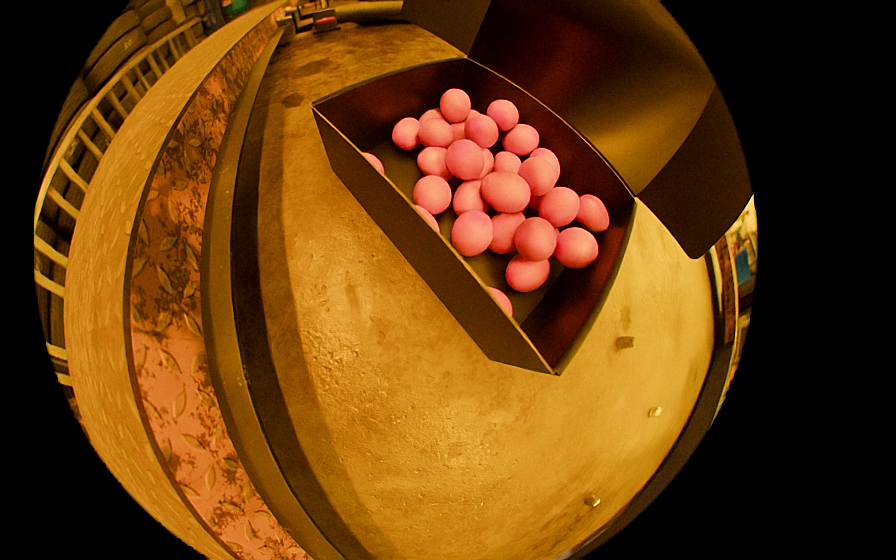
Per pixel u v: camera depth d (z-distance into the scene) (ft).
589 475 0.383
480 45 0.702
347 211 0.899
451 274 0.532
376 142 0.995
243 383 0.389
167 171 0.374
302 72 1.404
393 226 0.700
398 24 1.982
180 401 0.245
